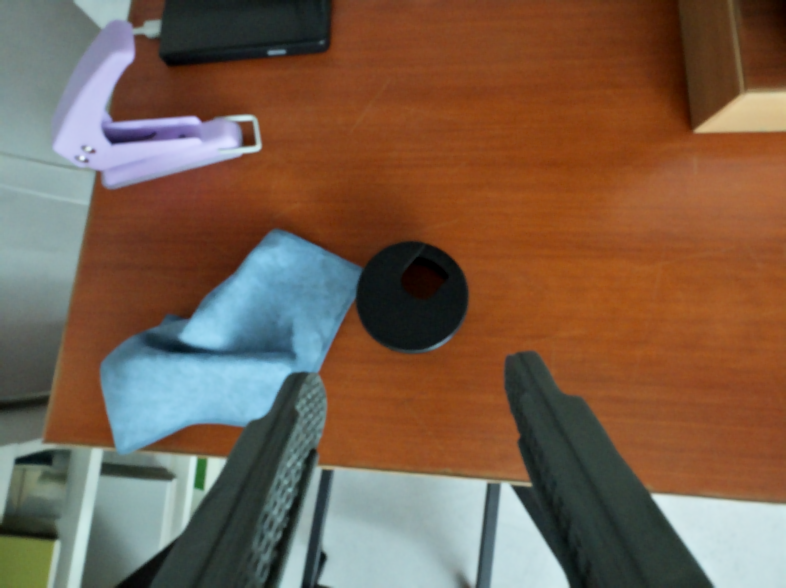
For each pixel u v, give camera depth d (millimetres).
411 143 217
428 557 837
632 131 204
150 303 217
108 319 218
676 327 184
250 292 195
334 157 221
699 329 182
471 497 850
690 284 187
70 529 427
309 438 106
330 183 218
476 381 189
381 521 861
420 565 836
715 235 190
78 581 429
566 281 194
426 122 219
